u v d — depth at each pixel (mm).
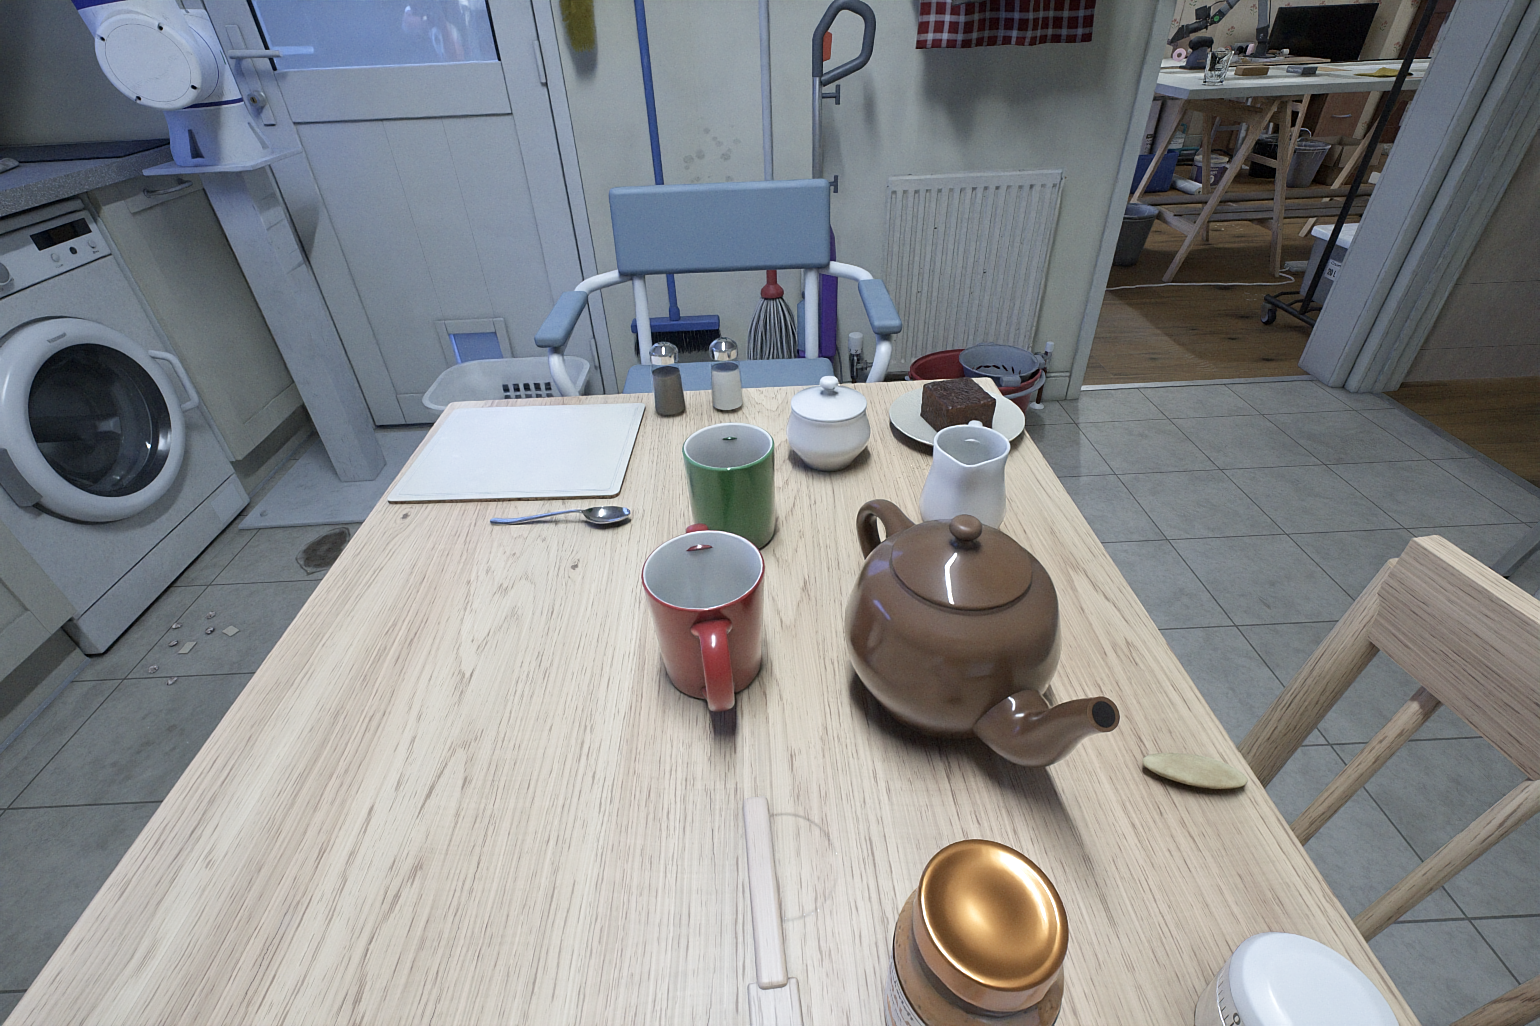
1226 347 2727
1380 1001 293
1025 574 423
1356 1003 291
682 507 700
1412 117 2086
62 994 366
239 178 1645
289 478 2166
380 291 2168
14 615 1381
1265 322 2878
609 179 1992
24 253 1449
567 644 555
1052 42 1697
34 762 1374
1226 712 1371
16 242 1435
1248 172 5077
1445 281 2175
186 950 382
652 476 748
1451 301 2282
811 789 446
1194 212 3374
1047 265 2107
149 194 1719
